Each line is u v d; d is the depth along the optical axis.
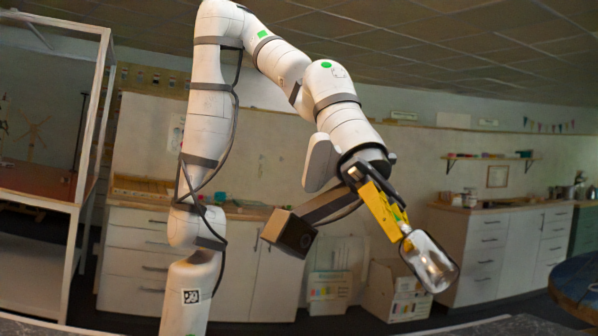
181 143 3.318
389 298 2.792
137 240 2.623
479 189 3.538
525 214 2.951
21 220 4.642
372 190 0.462
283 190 3.330
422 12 2.883
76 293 2.869
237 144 3.375
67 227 4.800
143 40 5.239
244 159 3.353
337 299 2.998
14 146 5.363
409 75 5.153
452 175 3.538
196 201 0.810
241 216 2.719
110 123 5.613
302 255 0.540
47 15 4.711
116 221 2.637
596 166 3.793
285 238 0.529
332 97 0.631
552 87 4.988
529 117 6.484
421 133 3.596
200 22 0.948
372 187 0.464
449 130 3.639
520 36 3.053
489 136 3.682
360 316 2.876
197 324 0.767
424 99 6.279
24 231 4.226
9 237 3.212
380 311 2.834
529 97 5.989
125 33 4.997
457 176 3.542
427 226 3.361
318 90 0.656
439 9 2.772
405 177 3.480
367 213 3.362
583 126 6.633
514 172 3.629
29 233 4.197
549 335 0.731
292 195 3.328
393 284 2.819
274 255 2.704
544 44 3.159
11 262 2.651
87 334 0.827
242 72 6.009
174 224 0.827
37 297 2.176
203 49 0.920
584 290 1.139
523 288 2.779
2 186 2.218
